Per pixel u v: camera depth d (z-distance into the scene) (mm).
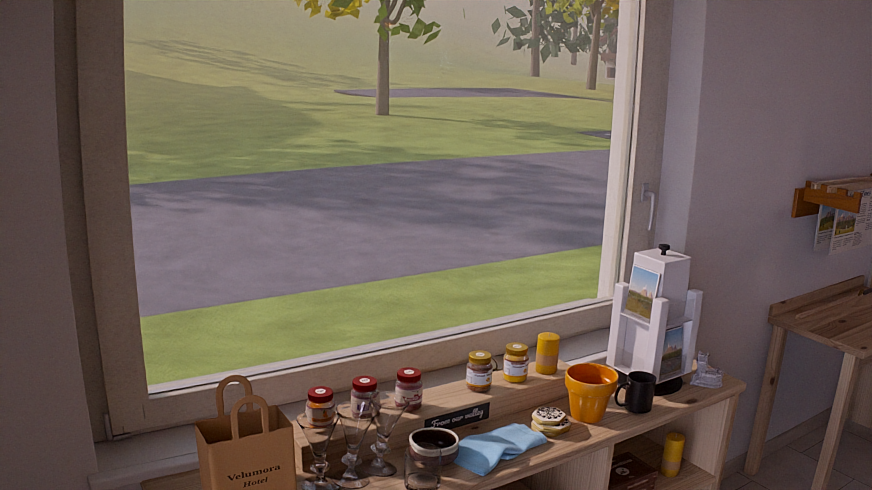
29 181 1369
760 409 2990
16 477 1479
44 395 1480
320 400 1720
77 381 1515
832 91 2808
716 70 2370
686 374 2272
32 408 1471
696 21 2318
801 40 2609
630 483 2170
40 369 1464
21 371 1442
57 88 1475
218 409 1500
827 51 2726
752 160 2594
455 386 2015
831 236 2917
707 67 2342
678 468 2307
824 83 2760
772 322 2888
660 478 2308
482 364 1963
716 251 2599
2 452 1451
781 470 3088
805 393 3291
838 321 2848
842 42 2778
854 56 2854
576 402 1955
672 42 2418
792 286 2966
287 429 1481
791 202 2808
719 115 2431
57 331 1468
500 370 2122
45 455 1507
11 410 1445
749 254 2723
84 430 1547
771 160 2663
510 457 1781
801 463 3136
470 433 1907
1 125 1312
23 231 1384
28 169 1362
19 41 1292
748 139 2552
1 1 1253
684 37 2371
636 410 2018
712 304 2665
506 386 2022
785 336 2892
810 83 2702
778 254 2841
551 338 2075
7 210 1357
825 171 2908
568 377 1953
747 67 2459
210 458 1403
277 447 1479
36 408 1476
